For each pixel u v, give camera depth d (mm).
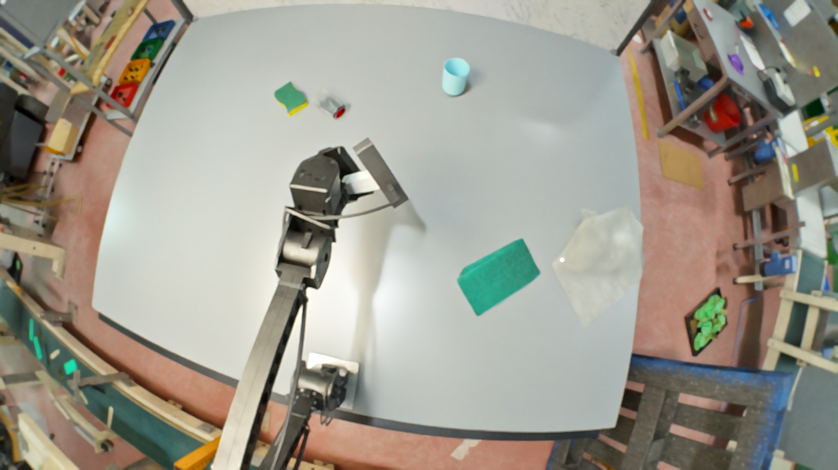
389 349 765
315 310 788
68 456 1327
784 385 397
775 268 1123
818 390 776
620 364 732
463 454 1483
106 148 1968
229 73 960
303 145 885
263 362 337
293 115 908
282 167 872
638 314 1614
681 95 1679
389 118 896
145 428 1199
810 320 790
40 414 1380
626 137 877
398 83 922
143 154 906
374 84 923
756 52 1112
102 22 2491
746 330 1516
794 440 806
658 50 1794
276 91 900
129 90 1457
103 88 2146
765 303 1544
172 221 848
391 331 774
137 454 1424
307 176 439
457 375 747
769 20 877
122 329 776
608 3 753
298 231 500
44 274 1733
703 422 725
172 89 963
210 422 1522
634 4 708
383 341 769
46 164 2004
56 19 637
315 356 755
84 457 1352
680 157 1826
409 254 814
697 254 1674
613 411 701
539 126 884
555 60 940
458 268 804
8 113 1390
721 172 1804
